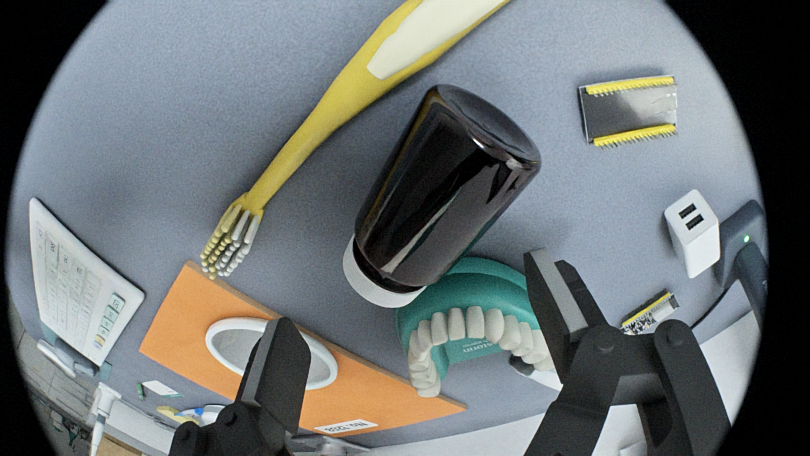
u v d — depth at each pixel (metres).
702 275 0.186
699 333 0.251
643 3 0.074
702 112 0.100
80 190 0.161
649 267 0.185
